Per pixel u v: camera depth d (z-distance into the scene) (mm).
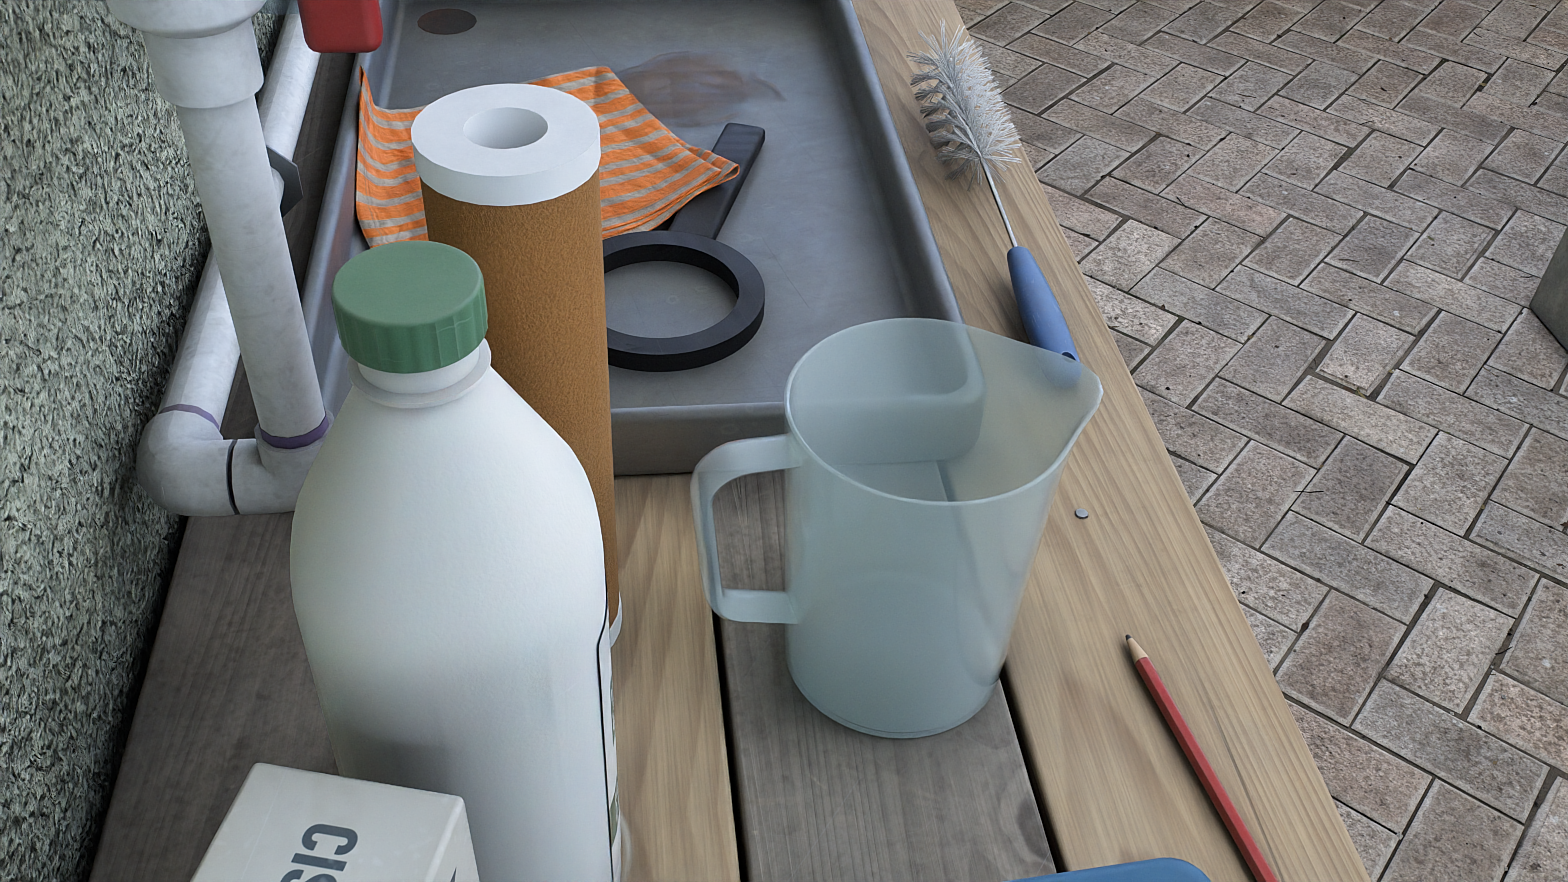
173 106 714
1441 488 1936
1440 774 1583
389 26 1033
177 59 468
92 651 577
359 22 477
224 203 509
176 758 575
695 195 871
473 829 441
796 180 921
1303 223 2431
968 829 567
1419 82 2866
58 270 563
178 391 633
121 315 631
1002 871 554
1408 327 2221
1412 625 1753
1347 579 1799
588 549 414
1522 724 1638
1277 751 603
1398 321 2228
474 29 1061
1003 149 973
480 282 368
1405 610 1764
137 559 634
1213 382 2096
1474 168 2608
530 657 400
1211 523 1869
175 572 650
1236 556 1821
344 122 879
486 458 385
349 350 365
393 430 376
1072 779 587
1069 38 2926
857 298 827
